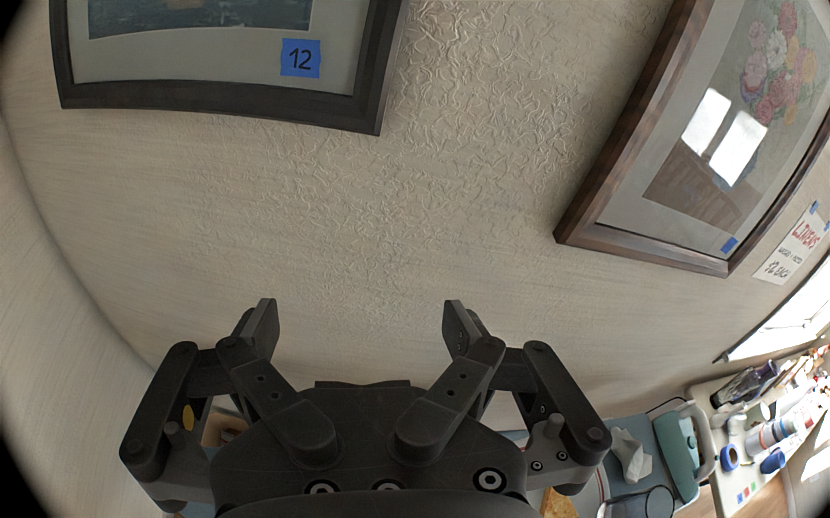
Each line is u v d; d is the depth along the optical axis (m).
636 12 0.195
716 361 0.813
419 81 0.249
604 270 0.423
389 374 0.634
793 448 0.680
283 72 0.217
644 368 0.735
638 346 0.621
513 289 0.442
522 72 0.243
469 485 0.060
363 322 0.491
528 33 0.219
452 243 0.377
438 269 0.408
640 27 0.204
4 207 0.197
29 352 0.251
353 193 0.325
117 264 0.396
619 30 0.209
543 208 0.344
